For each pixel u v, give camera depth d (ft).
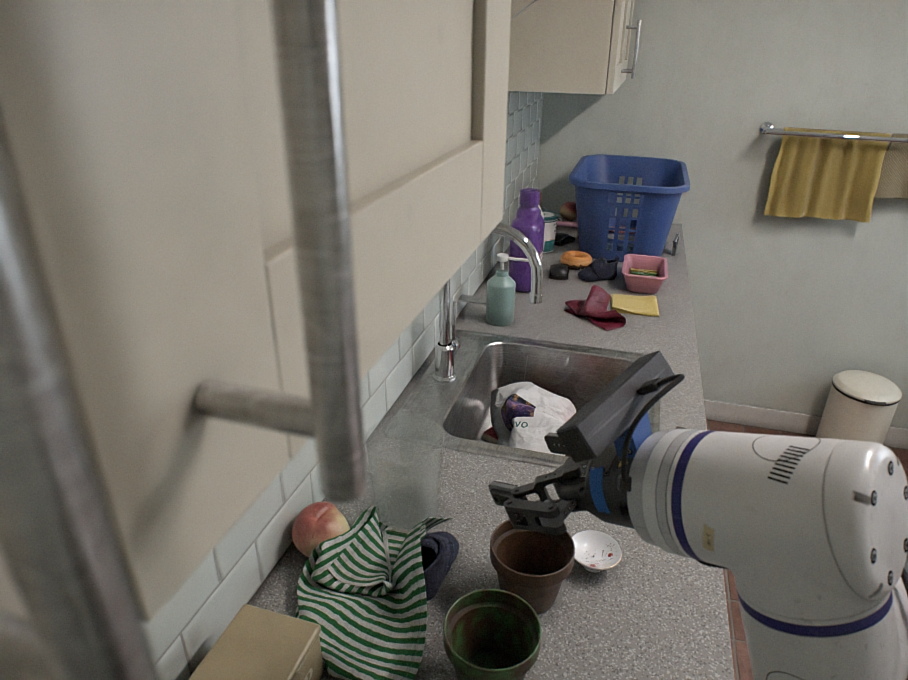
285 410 0.491
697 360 4.840
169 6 0.428
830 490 1.226
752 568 1.366
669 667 2.452
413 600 2.592
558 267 6.421
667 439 1.598
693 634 2.591
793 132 7.288
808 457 1.306
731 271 8.575
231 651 2.204
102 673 0.259
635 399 1.640
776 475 1.321
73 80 0.363
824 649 1.299
